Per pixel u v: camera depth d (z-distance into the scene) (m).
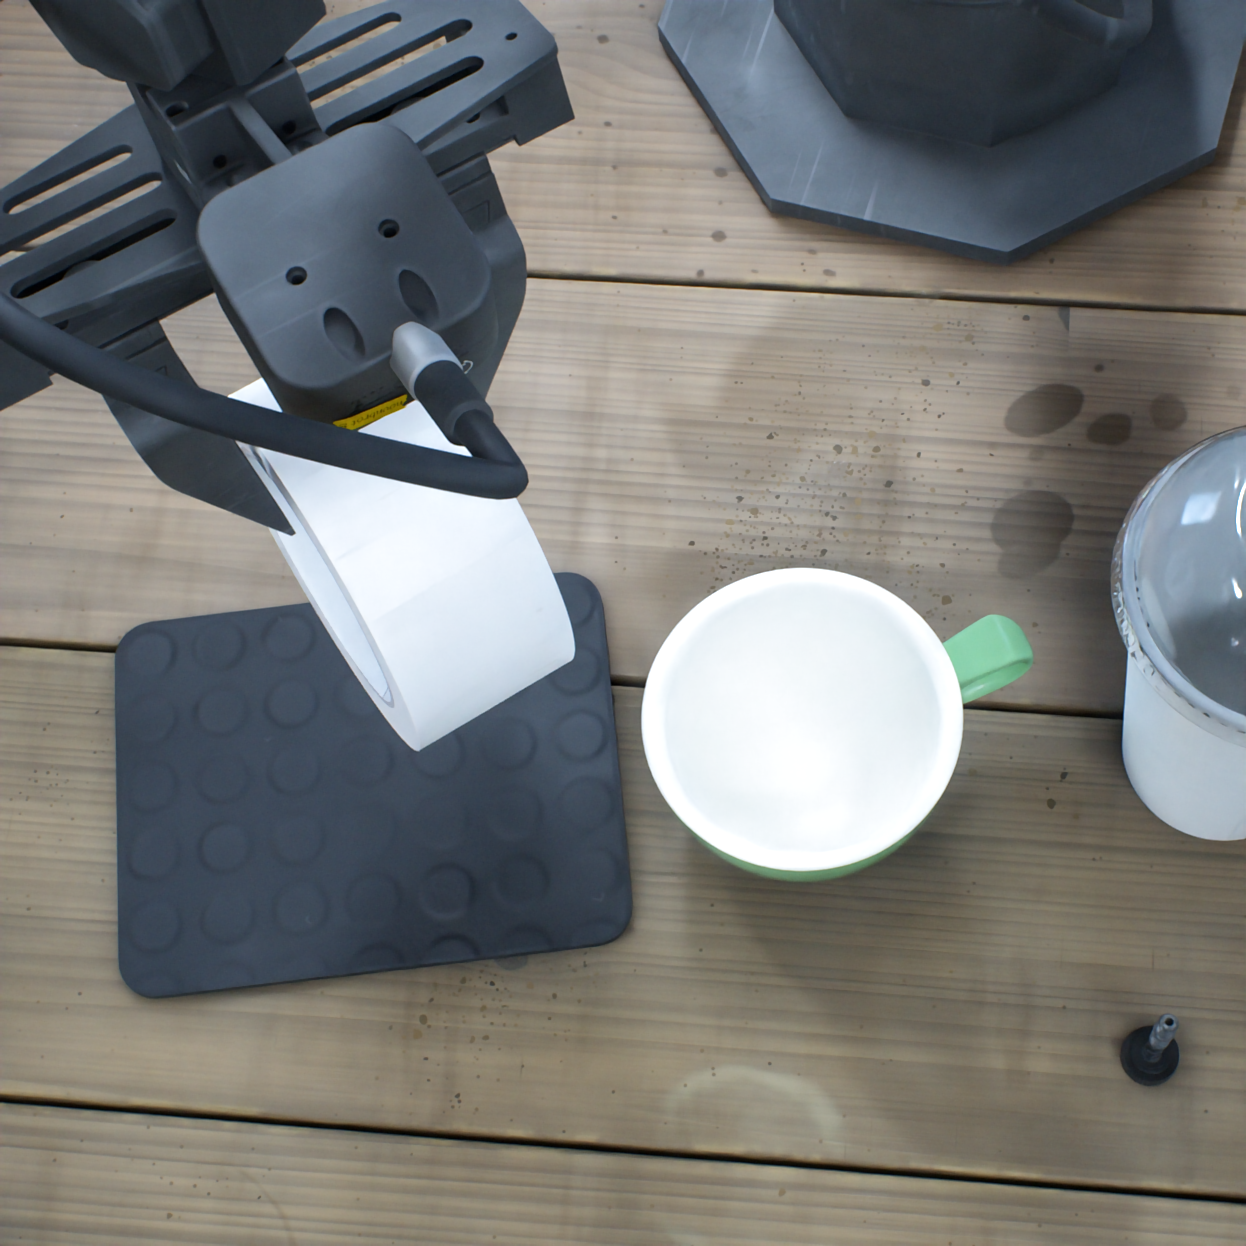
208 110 0.478
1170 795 0.708
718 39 0.842
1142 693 0.662
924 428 0.793
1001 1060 0.712
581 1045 0.720
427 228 0.451
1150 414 0.791
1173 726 0.651
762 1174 0.702
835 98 0.828
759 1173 0.703
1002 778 0.746
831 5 0.786
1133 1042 0.706
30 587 0.786
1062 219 0.808
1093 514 0.778
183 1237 0.703
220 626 0.774
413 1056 0.721
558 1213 0.701
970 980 0.722
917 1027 0.717
